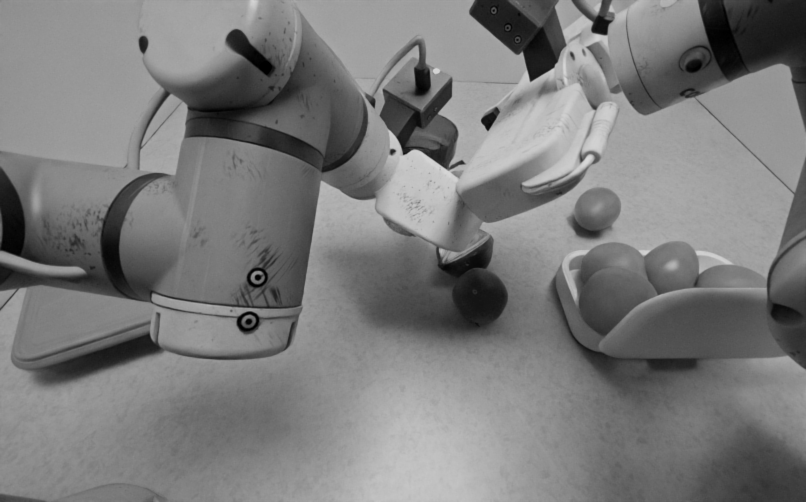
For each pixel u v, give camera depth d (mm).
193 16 132
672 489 324
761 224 552
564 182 186
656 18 185
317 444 341
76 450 333
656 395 378
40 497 309
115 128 584
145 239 144
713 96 770
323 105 169
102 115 559
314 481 321
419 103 281
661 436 352
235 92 137
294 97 154
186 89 134
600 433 353
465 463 333
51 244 148
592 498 318
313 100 162
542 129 204
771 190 607
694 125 740
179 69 132
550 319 435
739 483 328
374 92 266
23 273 140
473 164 243
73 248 147
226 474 323
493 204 228
